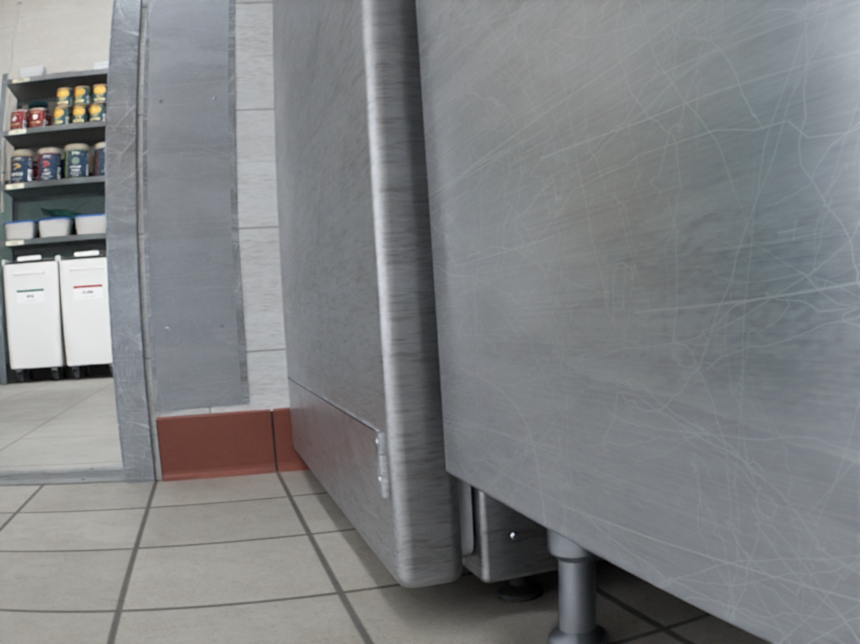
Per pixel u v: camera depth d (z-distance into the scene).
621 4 0.255
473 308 0.432
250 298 1.192
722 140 0.211
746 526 0.209
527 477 0.372
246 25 1.188
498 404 0.404
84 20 4.187
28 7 4.063
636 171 0.260
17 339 3.677
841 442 0.171
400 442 0.525
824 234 0.174
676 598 0.550
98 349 3.811
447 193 0.463
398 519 0.527
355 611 0.585
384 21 0.522
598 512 0.302
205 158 1.170
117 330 1.118
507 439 0.395
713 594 0.225
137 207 1.139
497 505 0.544
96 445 1.514
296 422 1.088
